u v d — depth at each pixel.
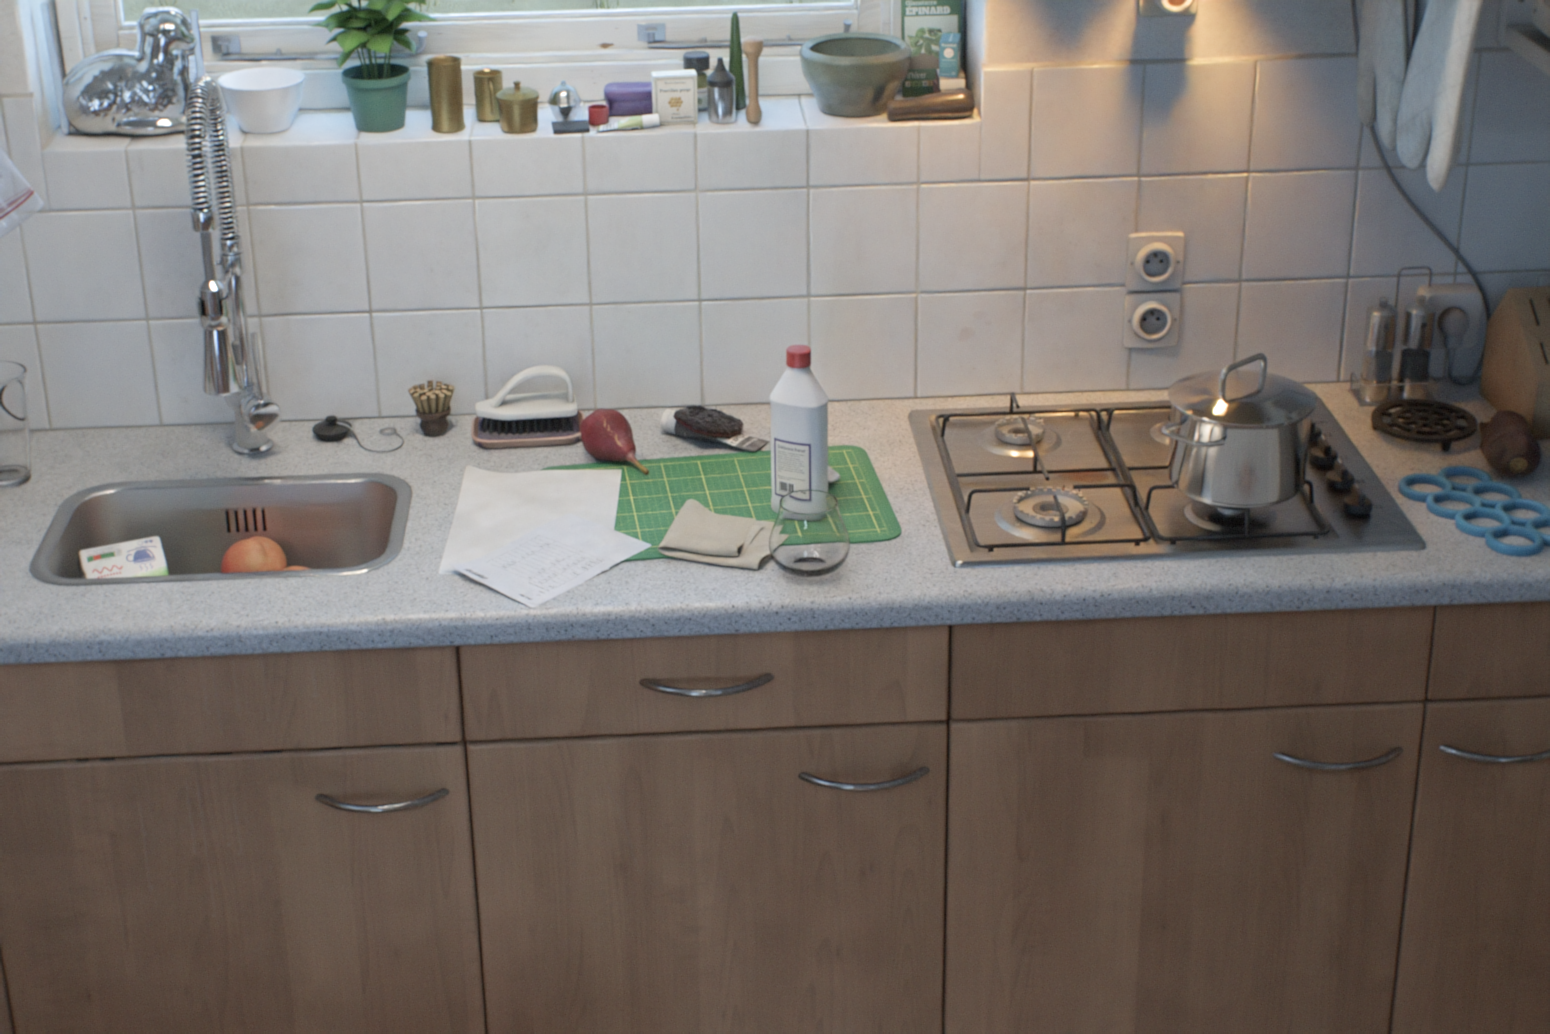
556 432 3.223
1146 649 2.869
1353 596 2.815
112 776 2.860
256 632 2.755
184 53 3.177
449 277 3.236
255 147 3.149
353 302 3.243
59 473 3.158
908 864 2.974
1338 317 3.332
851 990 3.046
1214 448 2.860
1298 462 2.884
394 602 2.795
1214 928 3.038
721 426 3.189
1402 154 2.855
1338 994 3.090
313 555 3.156
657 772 2.900
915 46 3.294
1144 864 2.993
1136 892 3.010
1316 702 2.912
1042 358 3.332
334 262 3.219
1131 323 3.311
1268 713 2.915
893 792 2.931
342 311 3.247
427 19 3.138
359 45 3.191
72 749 2.843
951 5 3.287
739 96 3.259
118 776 2.861
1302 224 3.273
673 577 2.842
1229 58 3.177
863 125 3.185
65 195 3.161
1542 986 3.102
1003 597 2.793
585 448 3.148
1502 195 3.273
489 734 2.866
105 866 2.910
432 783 2.889
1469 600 2.826
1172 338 3.323
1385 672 2.900
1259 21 3.164
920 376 3.333
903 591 2.798
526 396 3.257
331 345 3.266
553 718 2.862
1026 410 3.278
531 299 3.255
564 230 3.218
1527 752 2.957
